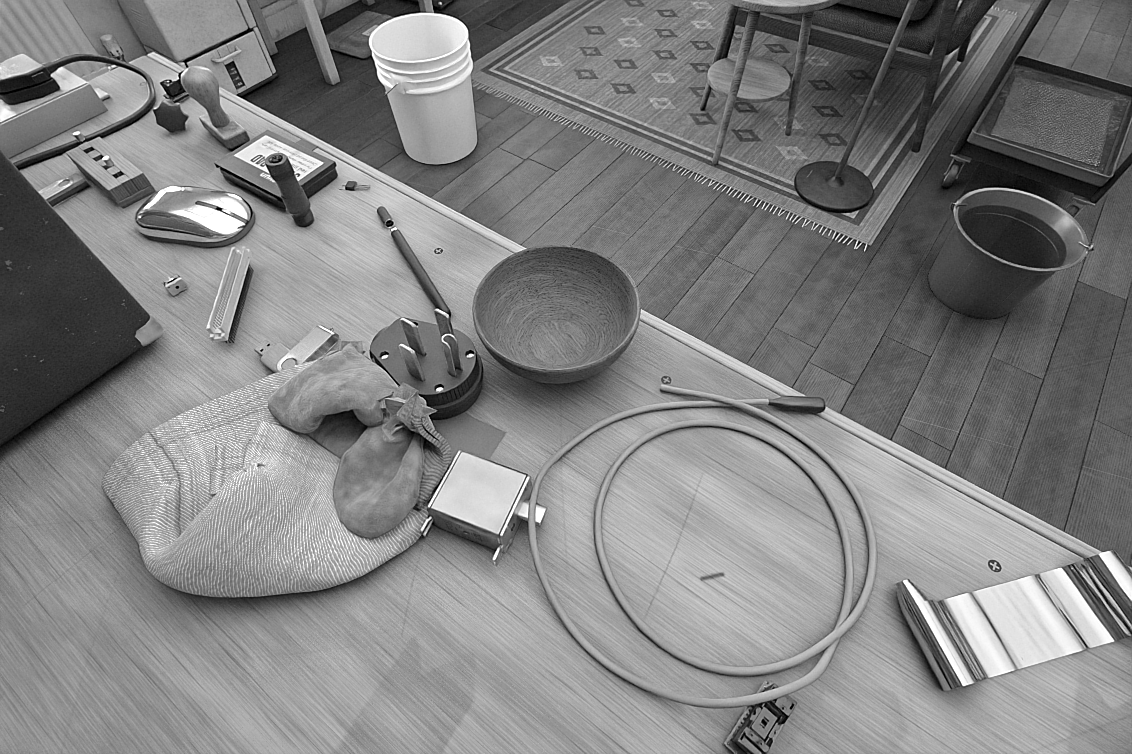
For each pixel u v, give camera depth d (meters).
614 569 0.367
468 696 0.328
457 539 0.378
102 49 2.089
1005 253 1.698
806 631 0.345
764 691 0.321
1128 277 1.726
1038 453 1.405
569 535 0.379
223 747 0.315
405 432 0.380
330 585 0.351
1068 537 0.376
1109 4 2.683
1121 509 1.325
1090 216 1.876
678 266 1.765
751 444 0.415
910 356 1.570
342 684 0.332
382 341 0.425
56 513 0.390
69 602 0.358
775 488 0.396
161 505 0.355
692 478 0.401
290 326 0.480
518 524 0.381
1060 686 0.328
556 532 0.380
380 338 0.427
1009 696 0.326
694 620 0.349
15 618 0.353
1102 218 1.871
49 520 0.388
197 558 0.323
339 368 0.398
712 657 0.338
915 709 0.322
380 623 0.350
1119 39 2.504
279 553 0.338
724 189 1.965
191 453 0.392
